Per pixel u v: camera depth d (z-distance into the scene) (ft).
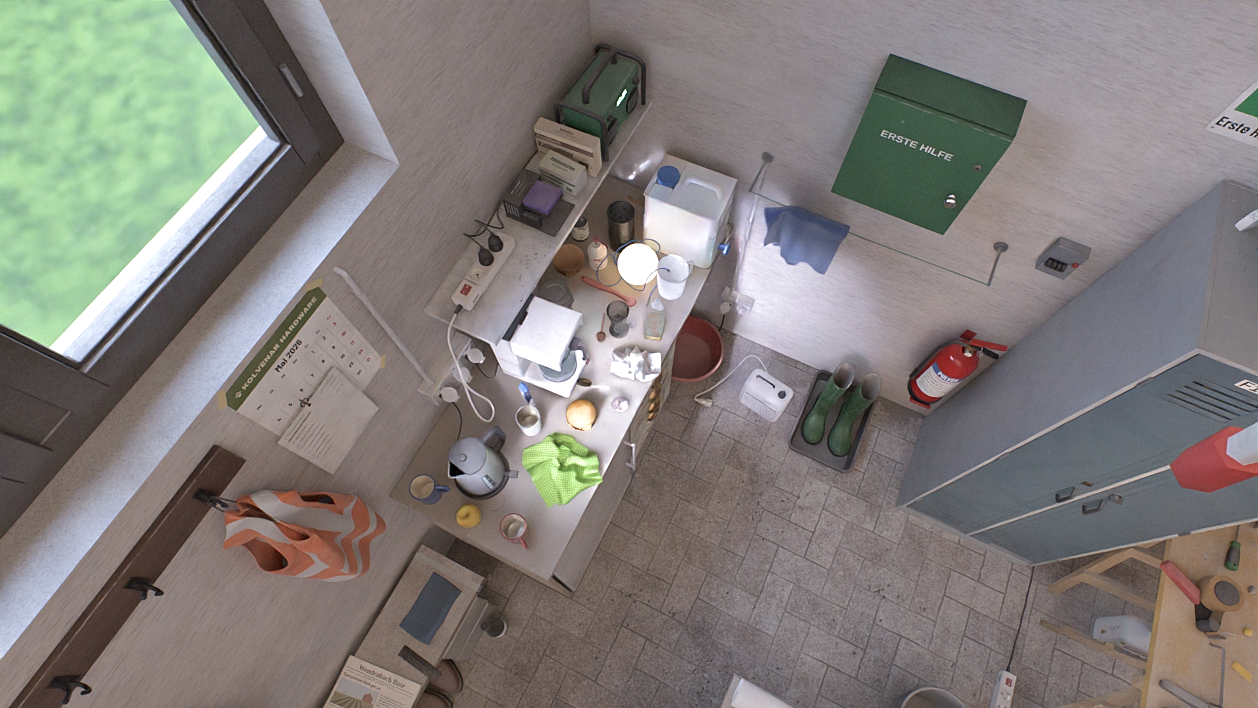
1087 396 5.757
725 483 10.097
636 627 9.251
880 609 9.391
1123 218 5.909
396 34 4.311
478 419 7.404
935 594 9.484
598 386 7.583
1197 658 6.777
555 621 9.268
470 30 5.011
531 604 9.354
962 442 8.336
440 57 4.819
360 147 4.954
